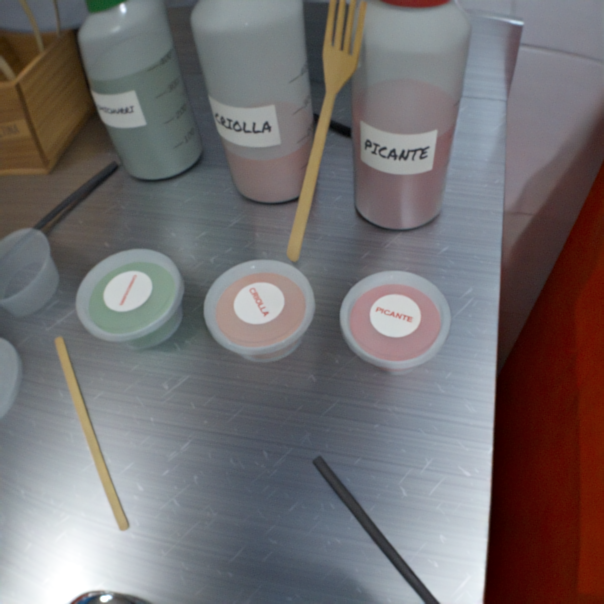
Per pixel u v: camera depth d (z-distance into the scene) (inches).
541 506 21.34
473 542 10.37
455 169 16.02
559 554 17.99
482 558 10.21
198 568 10.15
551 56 16.46
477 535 10.44
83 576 9.93
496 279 13.79
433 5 9.70
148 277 12.48
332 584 10.00
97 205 15.45
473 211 15.09
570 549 16.98
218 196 15.53
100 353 12.75
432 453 11.34
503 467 29.95
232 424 11.74
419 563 10.18
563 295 22.79
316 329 13.04
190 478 11.11
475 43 16.16
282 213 15.14
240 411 11.90
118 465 11.26
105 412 11.92
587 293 19.56
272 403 12.00
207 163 16.31
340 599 9.85
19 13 16.97
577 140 19.16
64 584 9.76
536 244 24.37
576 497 17.42
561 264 23.84
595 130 18.59
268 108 12.52
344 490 10.72
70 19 16.95
